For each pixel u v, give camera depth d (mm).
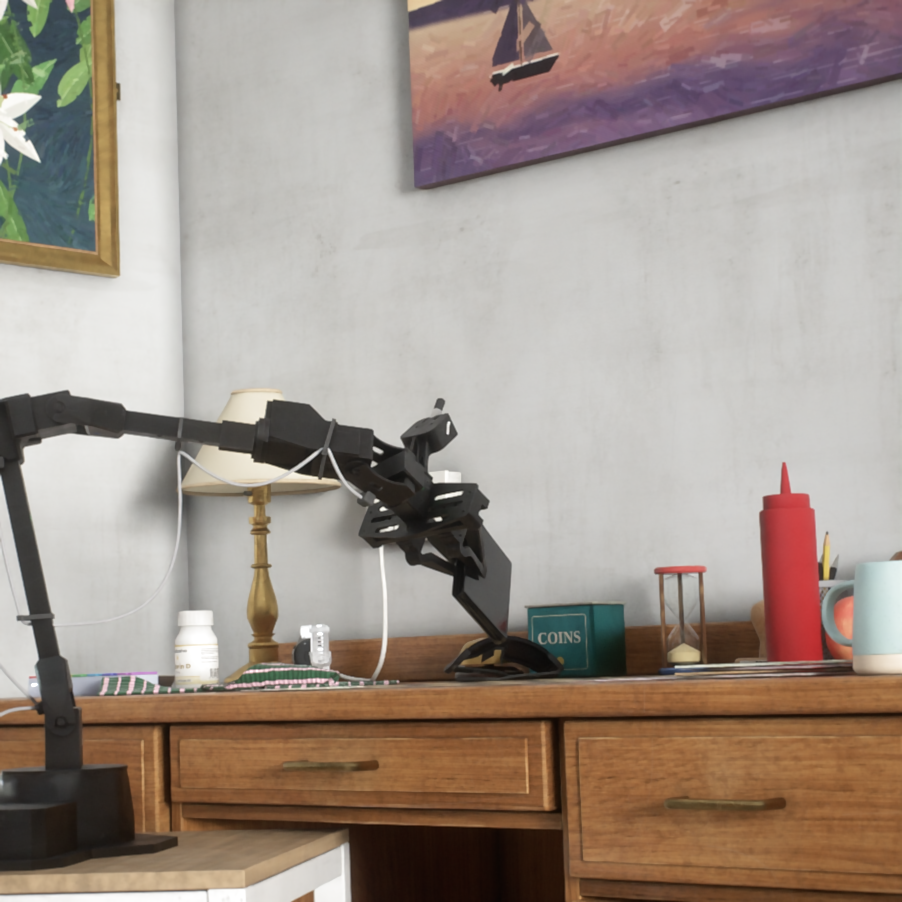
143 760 2438
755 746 1891
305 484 3104
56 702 2133
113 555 3183
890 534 2478
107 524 3180
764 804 1848
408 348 2998
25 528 2176
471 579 2338
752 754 1893
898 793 1795
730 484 2628
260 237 3209
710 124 2673
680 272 2693
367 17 3081
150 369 3265
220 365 3256
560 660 2650
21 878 1931
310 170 3145
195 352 3295
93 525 3161
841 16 2524
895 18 2475
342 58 3111
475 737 2111
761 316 2609
